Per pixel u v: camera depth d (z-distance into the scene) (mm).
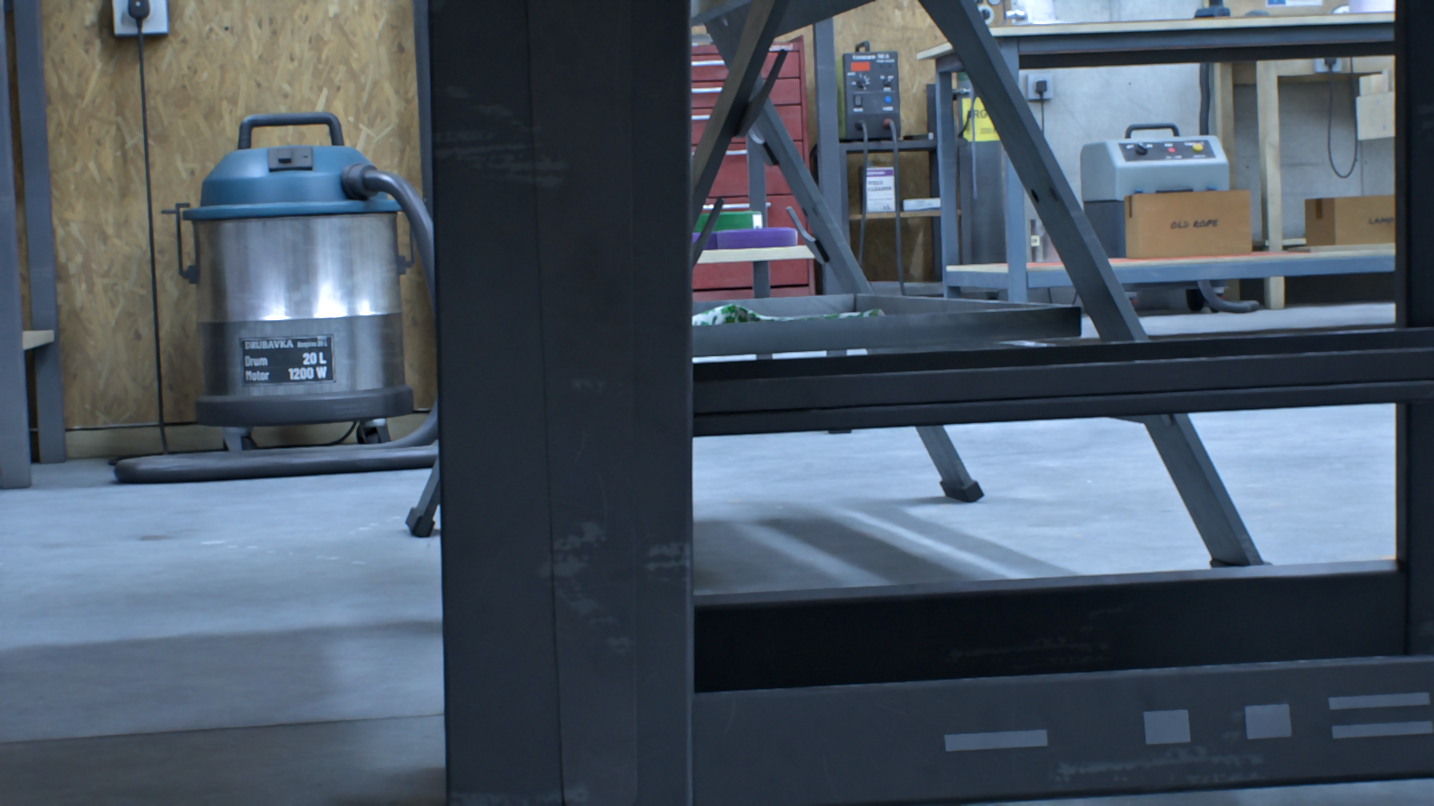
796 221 3360
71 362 4683
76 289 4678
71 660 2314
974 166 6927
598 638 1366
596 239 1408
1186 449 2394
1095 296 2408
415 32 4653
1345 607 1758
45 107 4612
